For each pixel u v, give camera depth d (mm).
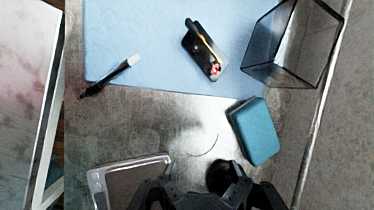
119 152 218
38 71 201
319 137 239
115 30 191
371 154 176
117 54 195
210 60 201
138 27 194
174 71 209
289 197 282
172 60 206
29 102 206
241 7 207
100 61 194
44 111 214
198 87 217
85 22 185
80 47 189
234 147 242
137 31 194
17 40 192
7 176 217
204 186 246
